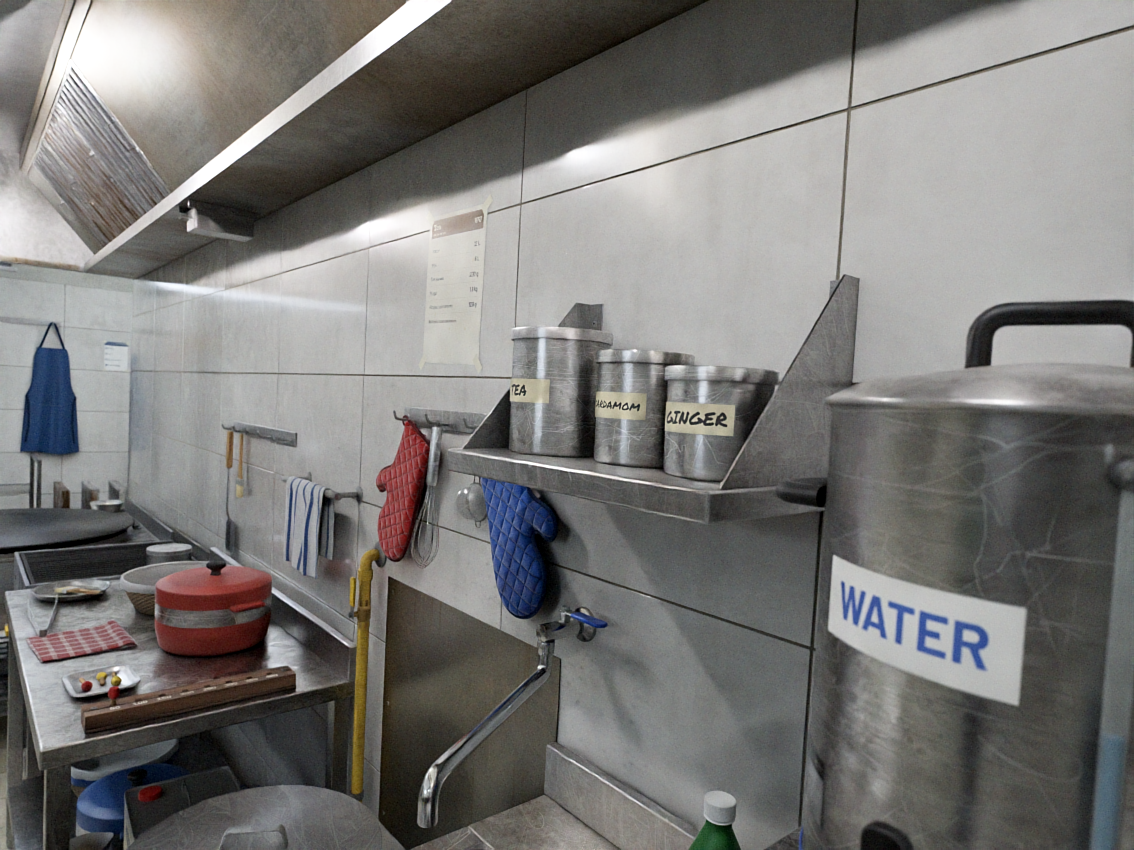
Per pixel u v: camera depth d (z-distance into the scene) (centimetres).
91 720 135.0
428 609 146.2
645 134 101.7
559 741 114.9
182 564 226.9
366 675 162.1
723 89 91.4
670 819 92.6
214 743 265.0
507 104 127.3
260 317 229.4
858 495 44.5
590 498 74.2
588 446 92.2
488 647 129.8
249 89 164.2
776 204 85.3
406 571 154.0
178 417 312.2
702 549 93.2
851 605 44.7
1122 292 59.9
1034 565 36.0
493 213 130.3
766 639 85.8
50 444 511.0
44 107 265.2
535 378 91.1
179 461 310.3
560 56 110.6
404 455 146.1
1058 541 35.5
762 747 86.1
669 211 98.1
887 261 75.1
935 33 71.6
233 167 176.5
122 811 182.7
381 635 162.7
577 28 102.0
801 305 82.7
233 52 158.2
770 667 85.3
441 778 75.3
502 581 119.0
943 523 39.0
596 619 103.3
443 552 142.5
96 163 272.5
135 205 274.0
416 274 151.9
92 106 235.2
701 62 94.1
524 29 103.0
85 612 203.5
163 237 268.6
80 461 524.7
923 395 39.9
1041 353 64.4
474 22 101.8
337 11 127.3
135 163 244.3
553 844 99.0
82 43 206.8
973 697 37.8
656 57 100.2
